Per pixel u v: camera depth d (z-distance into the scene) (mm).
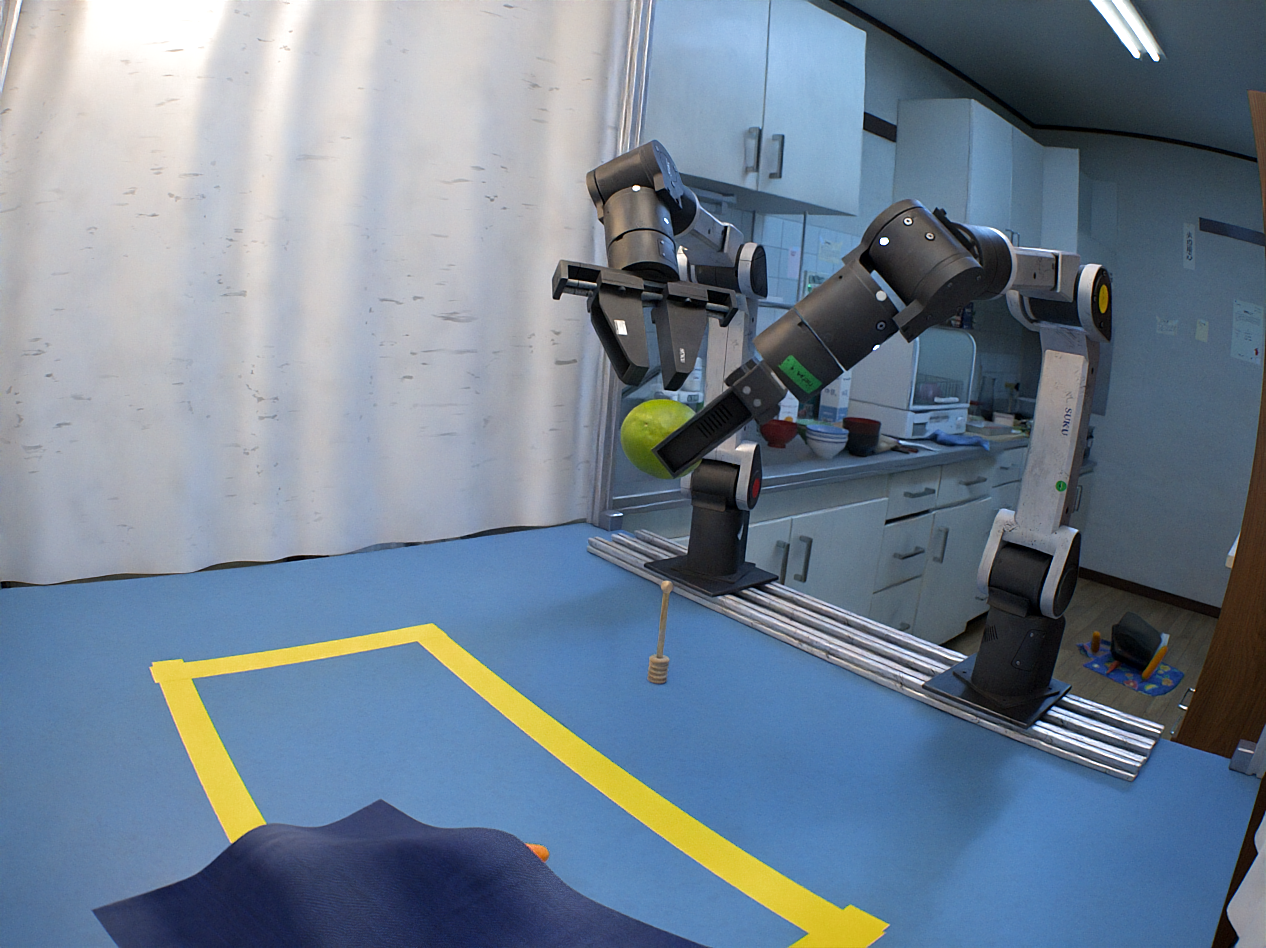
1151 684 2526
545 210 1221
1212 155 2993
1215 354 3193
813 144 2131
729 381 512
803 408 2768
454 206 1116
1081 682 2629
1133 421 3606
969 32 2673
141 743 560
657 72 1743
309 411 1042
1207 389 3250
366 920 409
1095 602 3493
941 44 2907
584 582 1091
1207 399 3254
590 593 1053
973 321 3530
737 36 1874
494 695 762
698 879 516
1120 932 384
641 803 607
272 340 984
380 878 434
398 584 1016
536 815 579
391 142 1039
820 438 2125
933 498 2501
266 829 464
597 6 1178
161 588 887
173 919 359
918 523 2467
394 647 838
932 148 2871
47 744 494
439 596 993
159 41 773
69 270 778
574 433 1333
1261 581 1075
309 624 863
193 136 843
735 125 1930
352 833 510
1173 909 387
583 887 499
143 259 847
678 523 1780
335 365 1046
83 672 641
